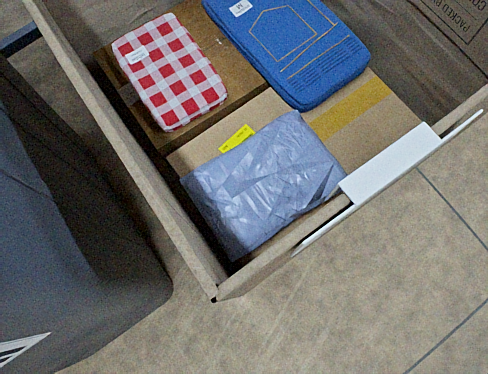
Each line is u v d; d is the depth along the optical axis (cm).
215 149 71.9
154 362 71.9
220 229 63.6
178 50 74.7
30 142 42.5
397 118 72.8
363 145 71.3
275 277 76.0
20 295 21.9
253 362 71.5
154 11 83.0
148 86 72.0
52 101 89.3
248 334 72.9
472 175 81.3
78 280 30.6
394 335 72.2
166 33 75.7
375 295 74.5
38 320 25.7
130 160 26.1
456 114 27.4
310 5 75.8
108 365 71.8
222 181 65.6
